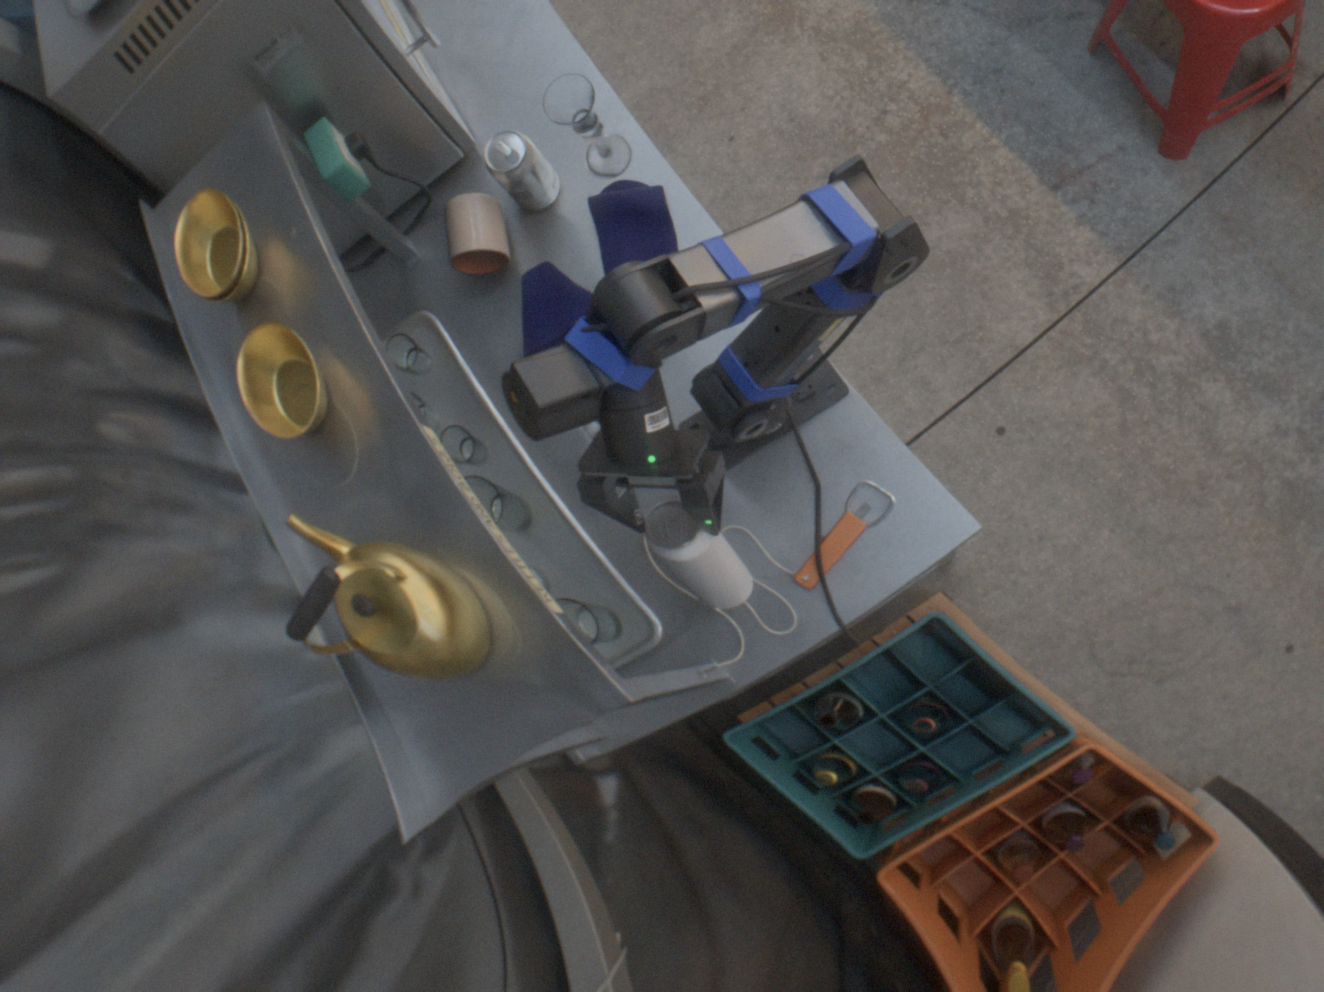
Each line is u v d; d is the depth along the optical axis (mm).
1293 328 1998
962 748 1346
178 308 758
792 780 1168
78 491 582
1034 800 1270
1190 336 2002
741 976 855
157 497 639
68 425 612
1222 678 1595
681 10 2426
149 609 583
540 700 610
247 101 936
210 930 511
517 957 642
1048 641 1676
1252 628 1655
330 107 1049
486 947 627
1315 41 2346
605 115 1342
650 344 729
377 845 601
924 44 2367
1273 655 1612
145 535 604
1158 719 1553
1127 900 1032
